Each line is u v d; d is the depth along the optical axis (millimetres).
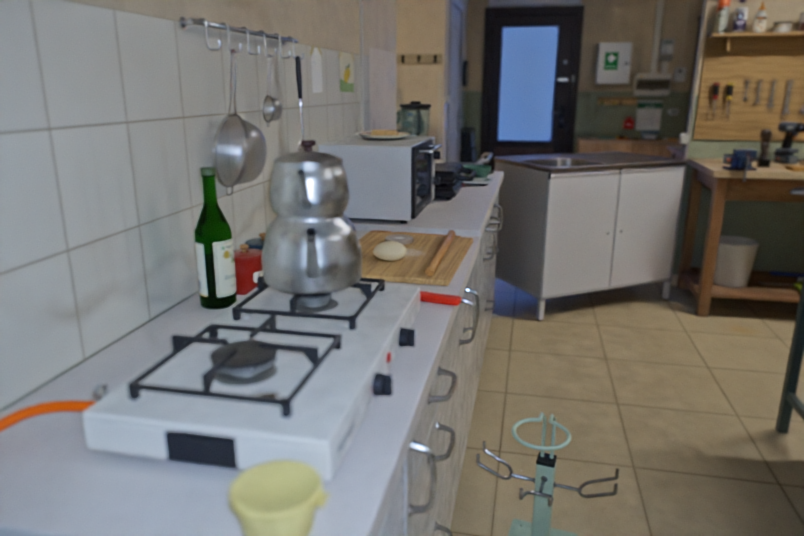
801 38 3762
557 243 3559
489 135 6956
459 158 6497
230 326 1005
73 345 1073
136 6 1186
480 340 2642
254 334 913
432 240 1894
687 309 3861
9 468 788
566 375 2976
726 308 3878
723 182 3507
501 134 6940
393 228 2068
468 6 6589
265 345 875
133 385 807
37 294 987
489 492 2116
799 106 3862
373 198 2080
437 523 1439
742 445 2395
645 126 6575
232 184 1566
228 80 1557
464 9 6261
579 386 2866
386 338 1016
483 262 2537
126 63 1167
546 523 1801
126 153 1182
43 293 999
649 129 6575
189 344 943
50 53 984
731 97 3927
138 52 1200
